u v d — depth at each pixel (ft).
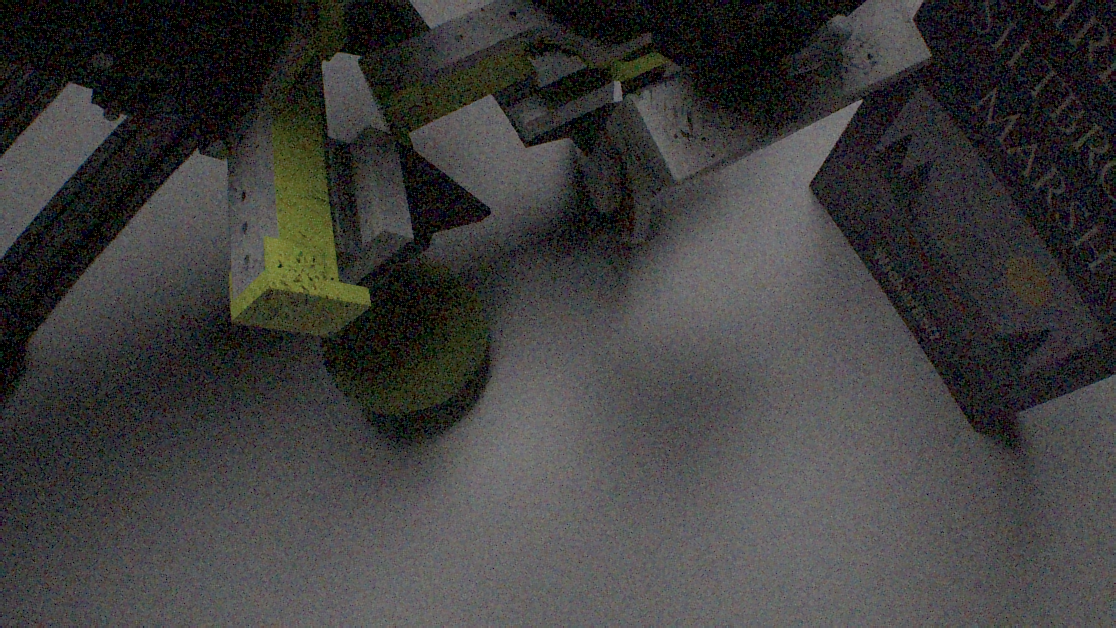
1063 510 0.987
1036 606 0.936
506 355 1.084
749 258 1.137
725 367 1.077
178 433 1.040
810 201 1.173
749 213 1.165
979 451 1.025
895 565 0.970
